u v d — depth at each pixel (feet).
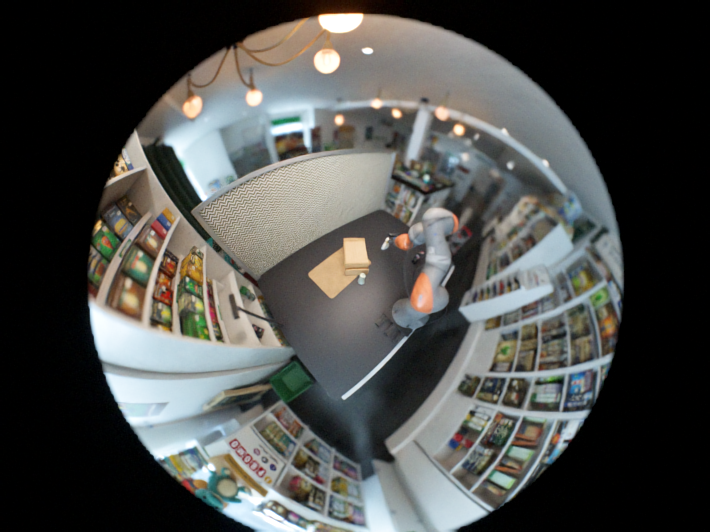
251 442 0.947
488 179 17.902
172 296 0.713
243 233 2.253
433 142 10.623
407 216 6.292
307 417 3.238
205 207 1.184
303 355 2.633
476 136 3.358
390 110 5.200
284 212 2.739
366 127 8.575
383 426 3.218
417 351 4.875
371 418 3.421
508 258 4.140
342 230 4.632
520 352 1.785
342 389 2.333
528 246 2.580
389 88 1.611
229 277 2.604
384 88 1.678
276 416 2.581
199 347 0.698
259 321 3.085
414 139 4.631
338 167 2.700
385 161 3.403
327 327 3.013
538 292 1.826
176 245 1.034
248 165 5.750
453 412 2.329
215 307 1.734
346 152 2.352
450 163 11.455
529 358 1.291
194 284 1.046
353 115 6.673
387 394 3.969
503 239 5.258
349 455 2.379
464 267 7.477
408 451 1.876
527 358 1.363
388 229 4.868
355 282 3.647
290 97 2.033
